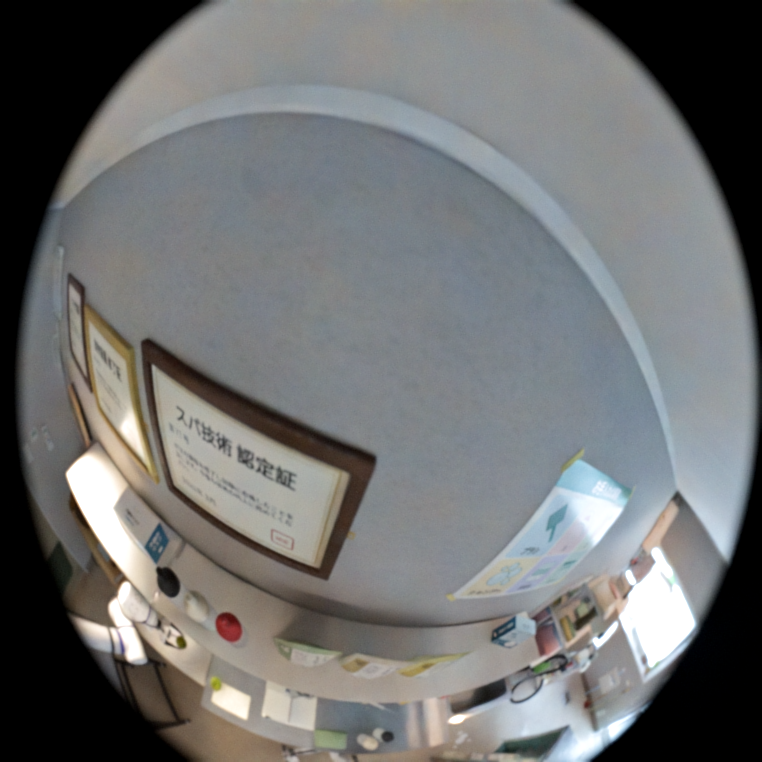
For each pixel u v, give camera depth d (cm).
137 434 23.3
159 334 18.0
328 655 24.8
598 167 6.0
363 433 22.5
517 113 7.2
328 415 21.8
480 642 43.6
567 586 51.7
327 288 17.7
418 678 32.2
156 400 20.6
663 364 15.1
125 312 16.0
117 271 13.2
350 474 23.6
